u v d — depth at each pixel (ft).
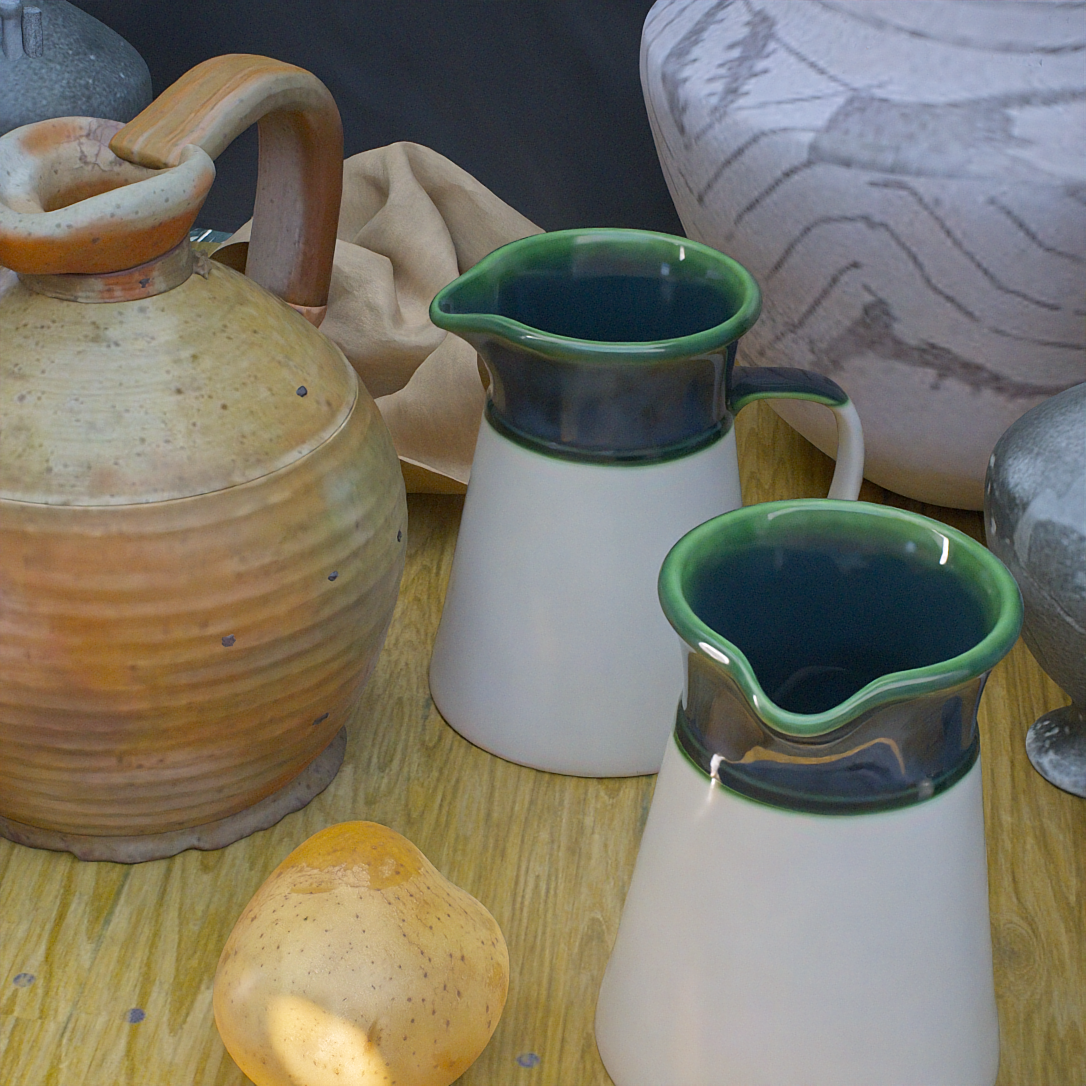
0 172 2.497
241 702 2.531
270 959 2.278
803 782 2.186
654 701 2.805
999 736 2.922
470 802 2.784
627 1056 2.379
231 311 2.565
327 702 2.630
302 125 2.713
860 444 2.864
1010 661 3.057
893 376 3.028
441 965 2.310
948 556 2.308
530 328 2.645
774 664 2.395
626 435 2.692
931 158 2.815
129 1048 2.434
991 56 2.878
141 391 2.469
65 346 2.481
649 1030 2.348
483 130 3.940
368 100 3.923
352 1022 2.263
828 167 2.862
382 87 3.916
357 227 3.504
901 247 2.870
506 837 2.733
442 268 3.382
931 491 3.219
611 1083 2.413
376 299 3.352
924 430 3.077
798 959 2.240
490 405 2.784
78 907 2.611
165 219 2.472
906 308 2.933
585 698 2.795
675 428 2.707
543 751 2.823
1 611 2.445
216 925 2.593
